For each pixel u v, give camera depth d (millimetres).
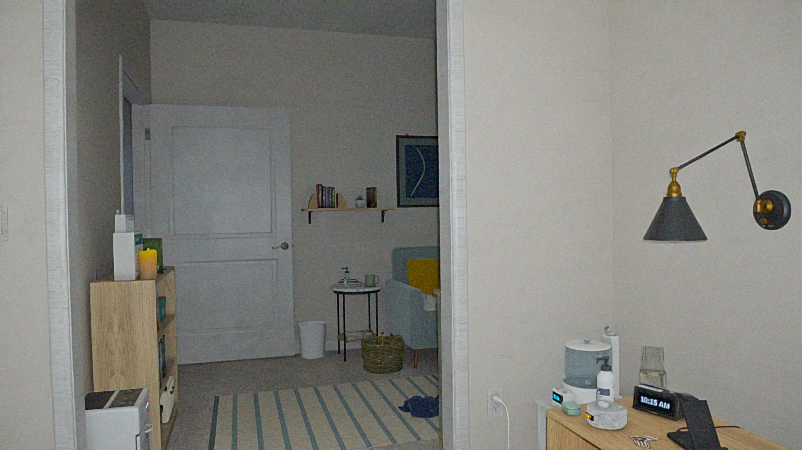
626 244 2244
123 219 2452
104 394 2107
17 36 1692
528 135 2208
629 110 2207
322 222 4700
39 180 1717
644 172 2133
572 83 2263
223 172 4333
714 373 1823
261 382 3822
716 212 1807
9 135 1691
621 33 2238
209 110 4294
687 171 1924
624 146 2242
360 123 4783
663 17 2010
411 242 4928
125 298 2403
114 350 2392
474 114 2140
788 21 1538
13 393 1701
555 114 2242
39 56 1712
